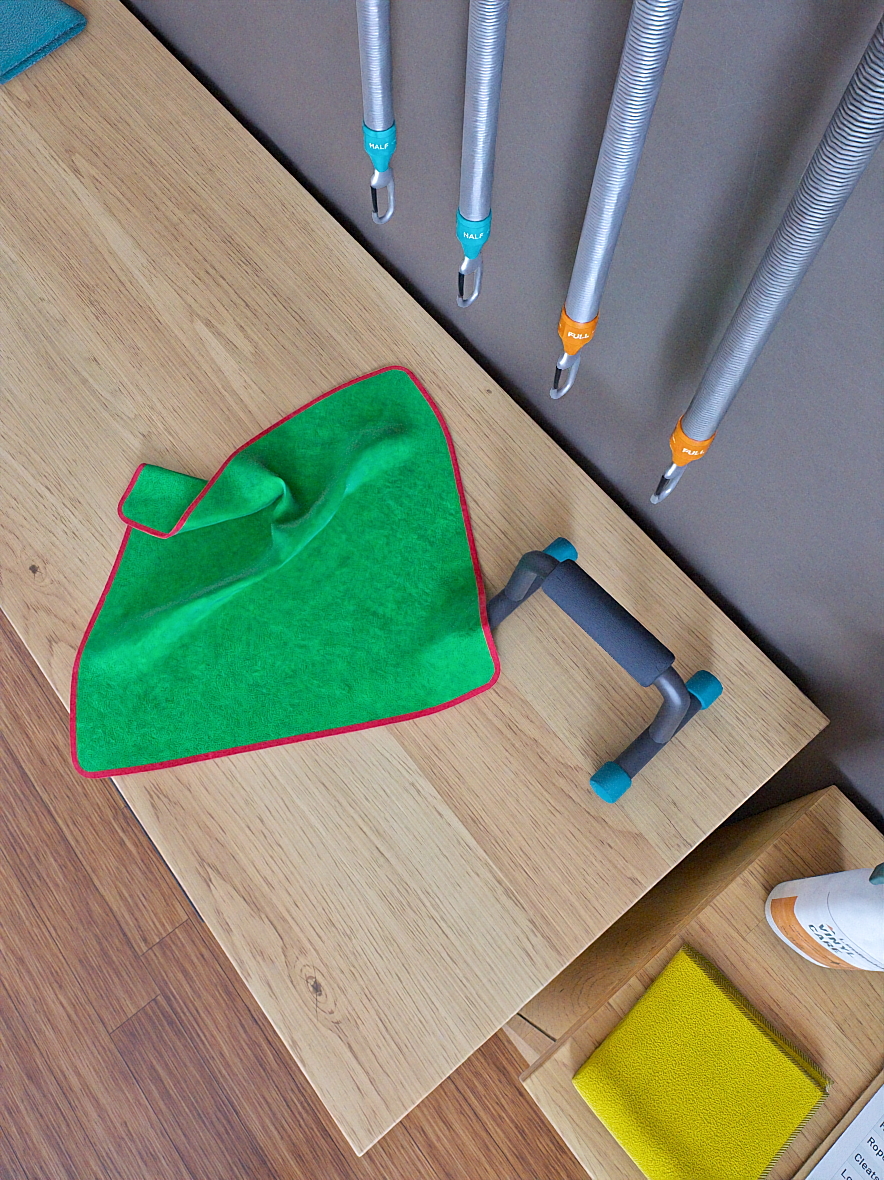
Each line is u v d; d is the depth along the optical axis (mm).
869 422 524
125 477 806
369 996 638
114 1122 1353
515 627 755
